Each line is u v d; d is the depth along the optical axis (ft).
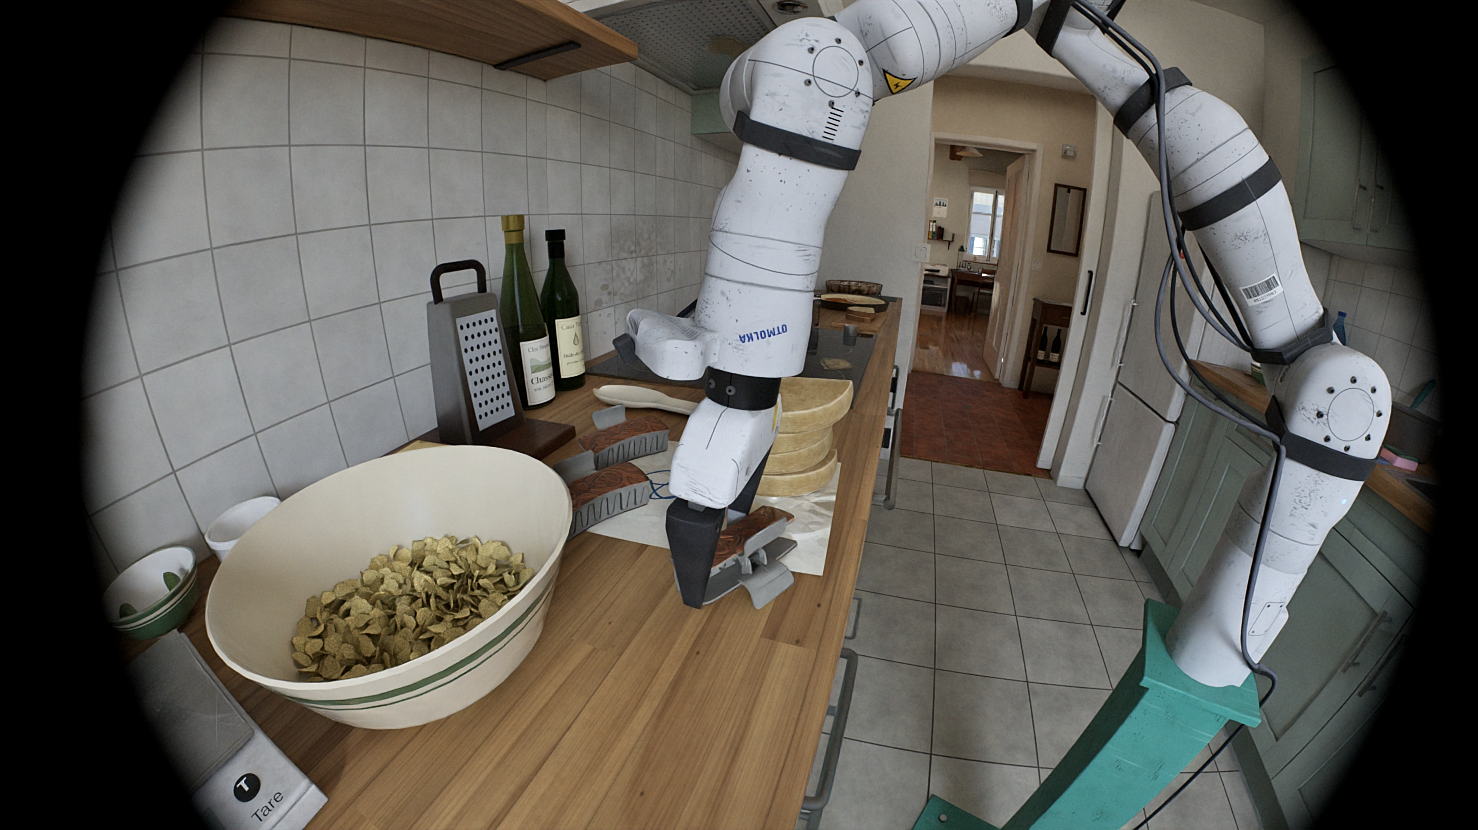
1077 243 10.855
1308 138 2.791
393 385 1.746
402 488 1.101
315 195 1.222
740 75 0.739
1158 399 5.204
